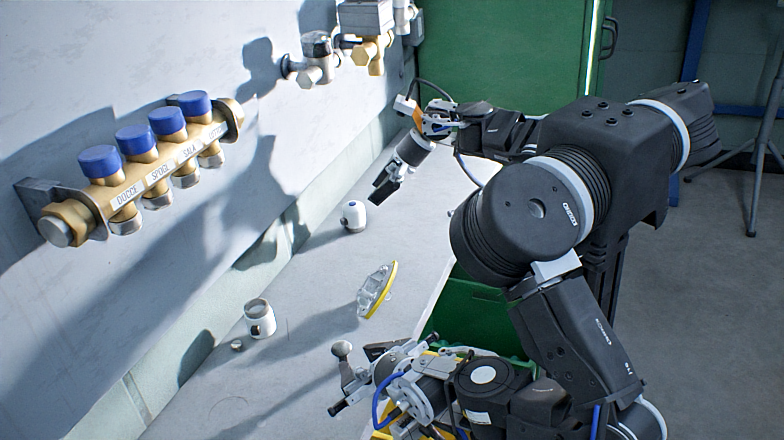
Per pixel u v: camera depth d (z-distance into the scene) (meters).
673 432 1.692
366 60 1.075
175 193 0.782
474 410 0.586
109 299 0.703
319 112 1.115
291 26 0.986
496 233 0.526
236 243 0.924
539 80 1.506
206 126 0.703
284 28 0.968
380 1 1.063
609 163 0.589
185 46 0.763
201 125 0.699
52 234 0.547
